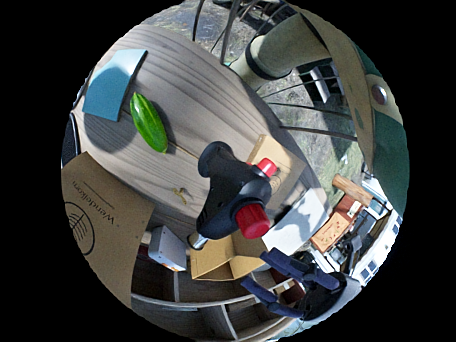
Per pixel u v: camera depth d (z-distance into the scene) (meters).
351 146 1.892
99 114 0.090
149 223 0.212
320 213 0.435
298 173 0.249
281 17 0.485
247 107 0.176
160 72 0.112
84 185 0.074
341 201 2.839
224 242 0.182
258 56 0.174
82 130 0.081
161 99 0.132
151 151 0.158
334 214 2.817
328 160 1.714
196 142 0.176
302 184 0.308
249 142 0.204
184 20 0.389
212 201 0.092
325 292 0.055
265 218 0.062
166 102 0.136
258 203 0.072
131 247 0.097
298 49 0.101
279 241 0.404
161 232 0.200
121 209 0.123
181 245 0.251
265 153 0.198
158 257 0.160
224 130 0.182
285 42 0.102
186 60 0.116
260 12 0.449
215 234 0.083
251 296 0.262
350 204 2.527
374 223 2.359
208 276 0.194
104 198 0.103
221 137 0.185
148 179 0.174
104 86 0.072
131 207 0.143
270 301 0.068
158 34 0.072
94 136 0.103
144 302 0.114
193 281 0.318
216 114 0.167
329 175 1.941
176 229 0.241
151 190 0.184
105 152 0.125
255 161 0.198
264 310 0.261
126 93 0.104
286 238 0.414
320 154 1.563
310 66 0.852
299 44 0.090
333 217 2.797
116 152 0.135
